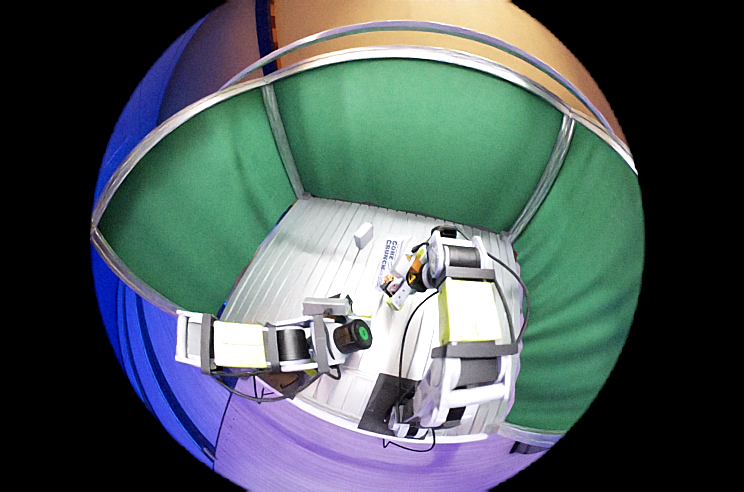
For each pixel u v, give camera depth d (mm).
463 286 180
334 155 694
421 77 344
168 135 175
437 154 551
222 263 539
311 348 244
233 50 458
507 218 614
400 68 336
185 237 352
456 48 391
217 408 533
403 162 615
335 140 631
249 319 511
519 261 571
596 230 145
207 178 393
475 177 548
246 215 619
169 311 246
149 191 176
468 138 453
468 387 121
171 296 288
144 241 183
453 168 568
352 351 241
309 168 786
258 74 742
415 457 431
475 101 342
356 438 595
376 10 292
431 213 783
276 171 731
